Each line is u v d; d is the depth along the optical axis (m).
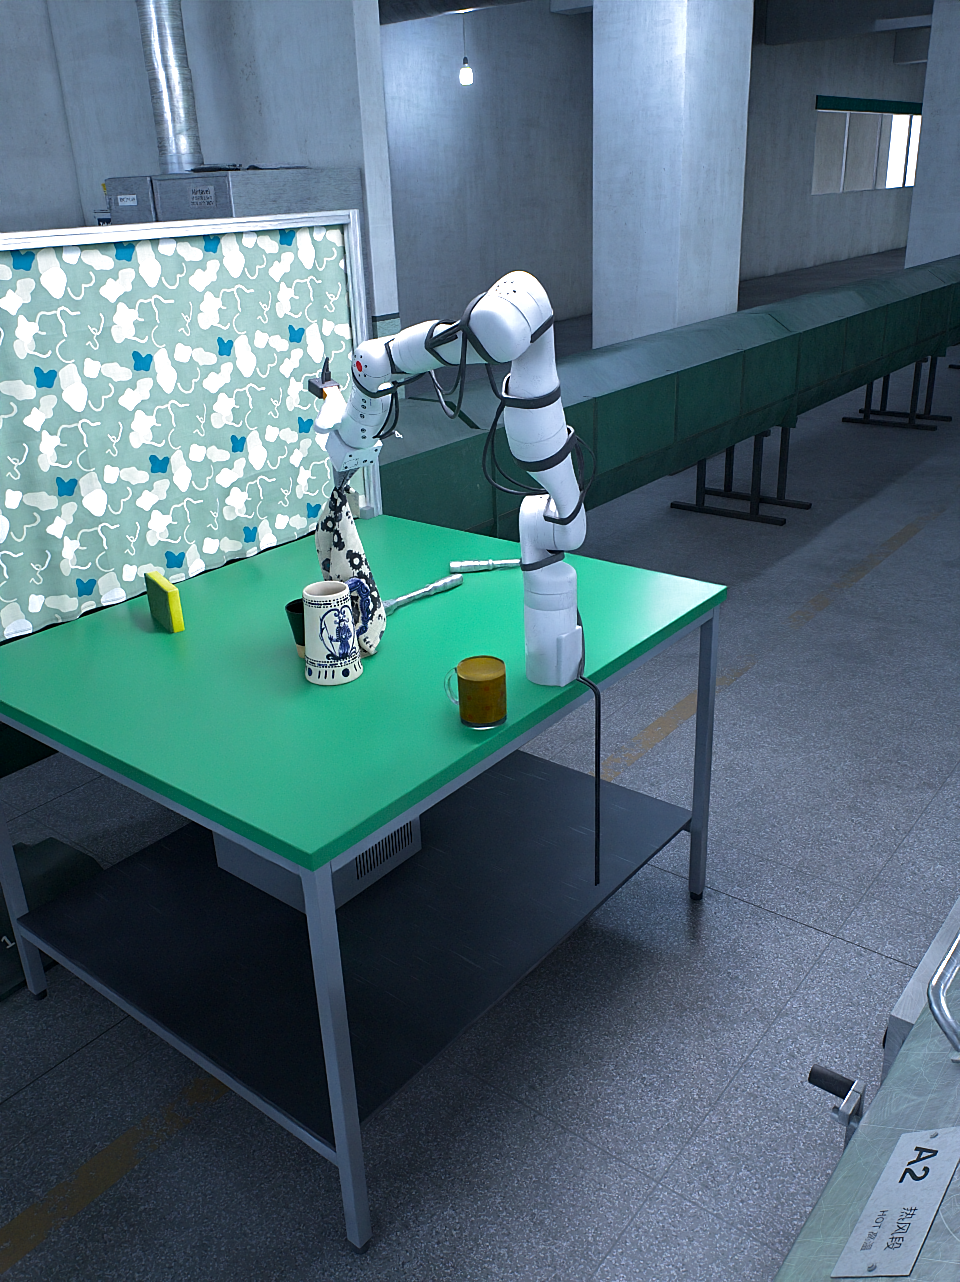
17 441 2.090
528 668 1.888
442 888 2.295
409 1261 1.749
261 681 1.936
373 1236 1.793
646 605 2.201
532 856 2.390
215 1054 1.880
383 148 3.602
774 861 2.716
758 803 2.966
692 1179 1.870
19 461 2.104
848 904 2.547
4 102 4.237
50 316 2.084
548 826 2.498
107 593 2.319
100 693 1.916
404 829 2.364
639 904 2.578
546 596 1.807
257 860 2.282
